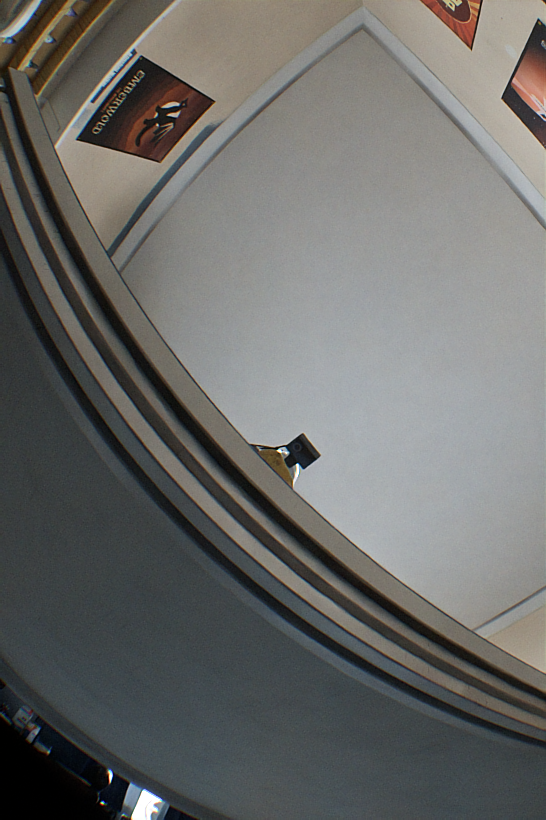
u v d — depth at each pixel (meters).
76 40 0.658
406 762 0.307
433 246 1.996
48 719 0.253
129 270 1.884
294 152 1.887
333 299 1.994
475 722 0.241
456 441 2.128
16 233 0.165
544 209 1.980
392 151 1.923
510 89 1.296
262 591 0.215
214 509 0.207
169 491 0.194
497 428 2.134
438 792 0.328
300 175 1.905
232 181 1.878
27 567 0.243
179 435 0.223
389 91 1.881
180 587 0.253
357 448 2.098
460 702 0.232
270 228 1.926
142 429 0.197
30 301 0.180
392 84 1.877
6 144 0.178
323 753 0.299
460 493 2.171
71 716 0.295
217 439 0.243
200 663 0.267
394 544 2.191
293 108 1.855
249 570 0.204
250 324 1.978
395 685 0.227
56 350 0.186
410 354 2.054
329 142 1.894
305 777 0.312
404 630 0.257
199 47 1.197
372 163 1.924
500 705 0.248
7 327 0.214
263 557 0.211
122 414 0.188
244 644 0.265
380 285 2.002
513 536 2.233
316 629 0.223
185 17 1.008
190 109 1.470
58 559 0.243
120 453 0.193
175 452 0.220
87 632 0.258
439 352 2.062
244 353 1.994
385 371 2.056
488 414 2.121
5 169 0.167
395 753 0.302
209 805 0.355
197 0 0.982
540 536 2.247
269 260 1.946
